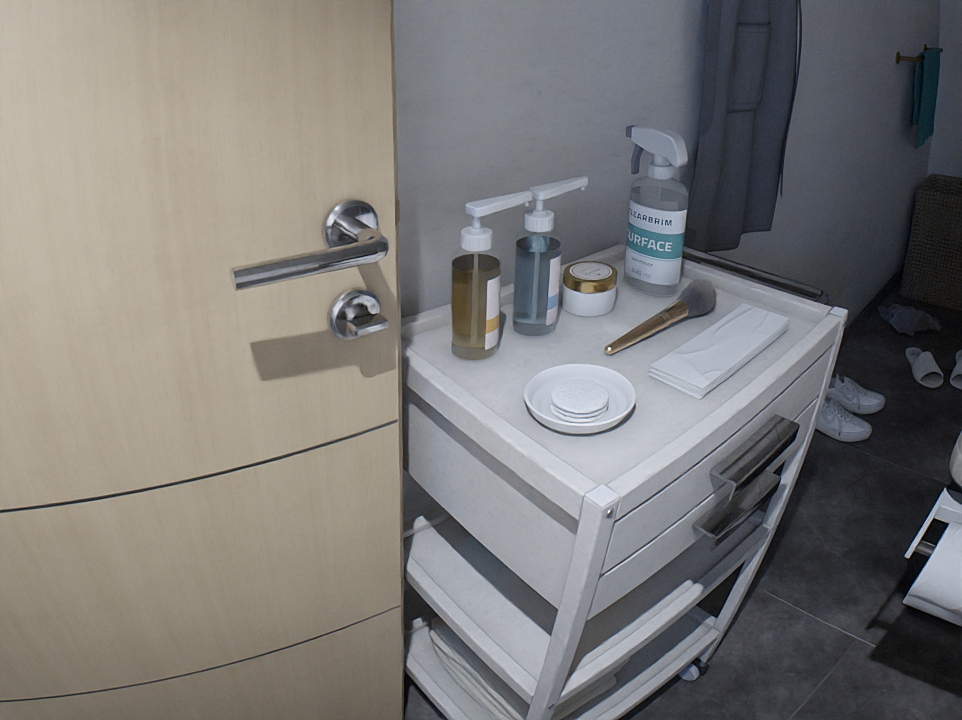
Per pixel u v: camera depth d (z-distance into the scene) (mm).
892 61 1692
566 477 442
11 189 421
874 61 1589
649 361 631
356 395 573
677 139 774
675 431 501
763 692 596
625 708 562
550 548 473
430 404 613
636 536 437
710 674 685
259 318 521
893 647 559
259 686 540
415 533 773
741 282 751
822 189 1443
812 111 1361
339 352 561
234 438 515
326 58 536
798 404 581
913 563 750
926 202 1865
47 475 432
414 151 804
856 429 1245
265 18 508
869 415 1328
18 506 417
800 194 1368
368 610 607
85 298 450
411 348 708
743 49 1078
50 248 436
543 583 478
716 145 1033
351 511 581
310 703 579
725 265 829
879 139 1673
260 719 543
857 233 1651
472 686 646
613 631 540
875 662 546
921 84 1767
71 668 427
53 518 432
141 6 461
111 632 453
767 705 561
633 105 1000
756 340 609
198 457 499
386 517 604
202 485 501
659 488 438
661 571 628
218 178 498
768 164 1183
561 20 908
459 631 578
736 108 1100
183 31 478
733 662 696
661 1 1019
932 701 374
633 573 451
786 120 1162
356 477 581
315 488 558
